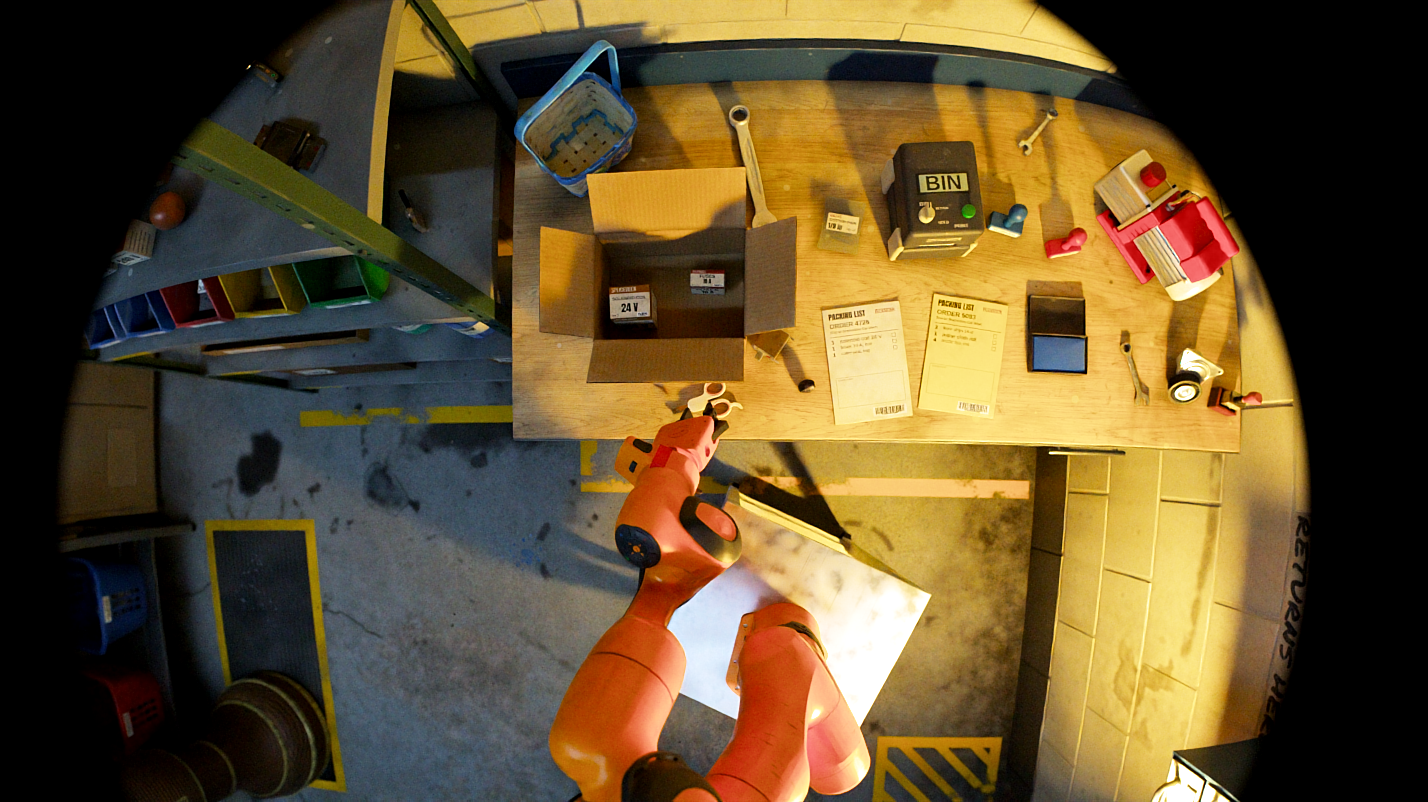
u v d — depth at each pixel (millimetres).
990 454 1796
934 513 1834
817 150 944
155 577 1954
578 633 2004
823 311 971
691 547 727
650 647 576
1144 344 916
